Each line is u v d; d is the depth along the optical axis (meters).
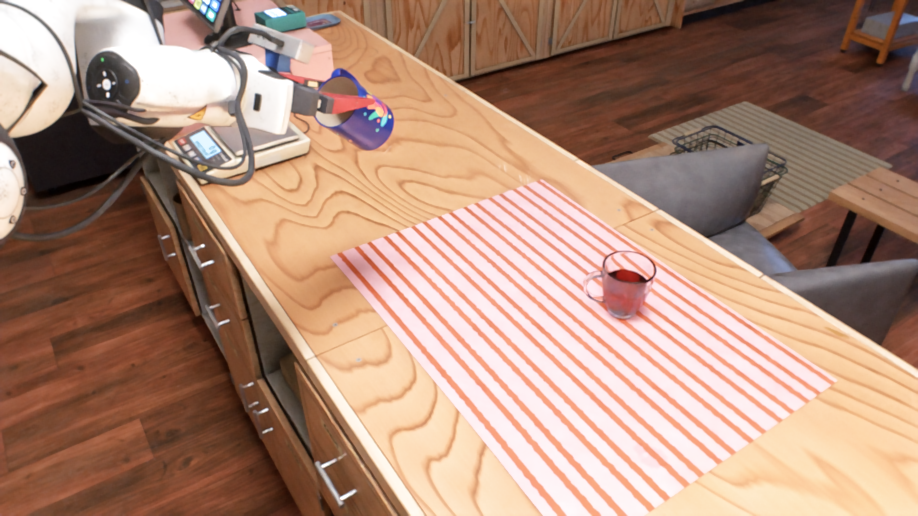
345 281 1.286
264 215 1.458
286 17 1.885
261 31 0.822
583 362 1.125
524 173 1.606
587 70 4.635
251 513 1.999
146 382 2.395
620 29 4.966
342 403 1.053
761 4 5.796
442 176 1.592
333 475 1.233
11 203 0.463
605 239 1.398
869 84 4.489
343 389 1.076
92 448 2.174
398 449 0.987
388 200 1.509
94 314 2.670
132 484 2.072
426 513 0.907
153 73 0.712
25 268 2.893
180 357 2.492
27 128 0.589
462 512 0.908
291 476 1.706
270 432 1.761
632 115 4.097
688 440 1.003
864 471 0.964
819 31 5.281
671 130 3.929
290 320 1.201
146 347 2.531
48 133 3.104
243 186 1.550
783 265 2.164
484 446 0.992
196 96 0.753
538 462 0.970
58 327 2.611
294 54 0.846
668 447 0.992
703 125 3.982
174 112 0.743
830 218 3.242
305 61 0.859
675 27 5.317
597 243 1.387
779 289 1.279
